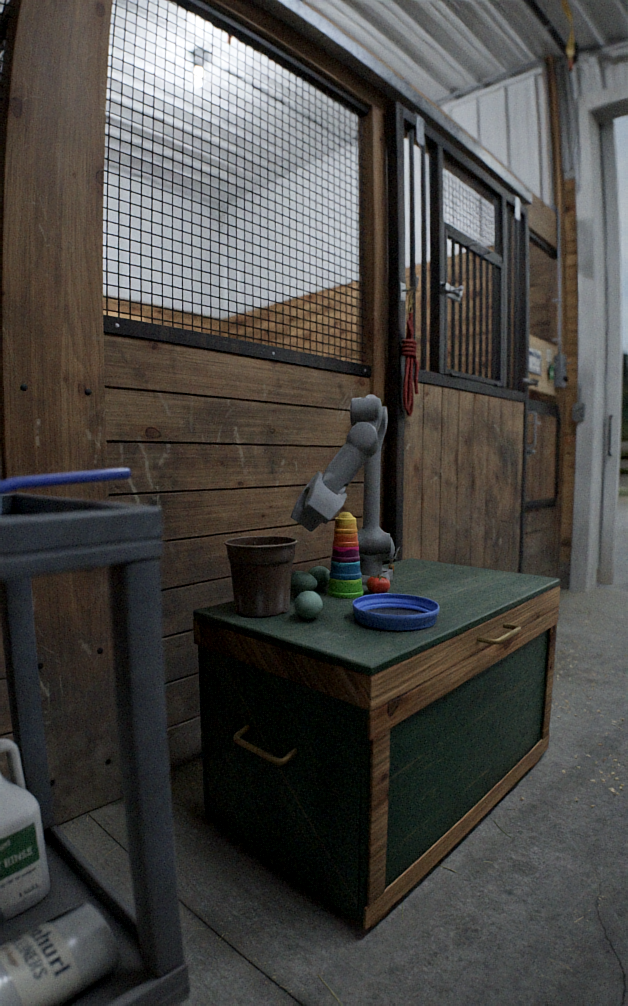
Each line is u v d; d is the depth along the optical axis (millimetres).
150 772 626
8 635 890
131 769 622
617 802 1354
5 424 1152
